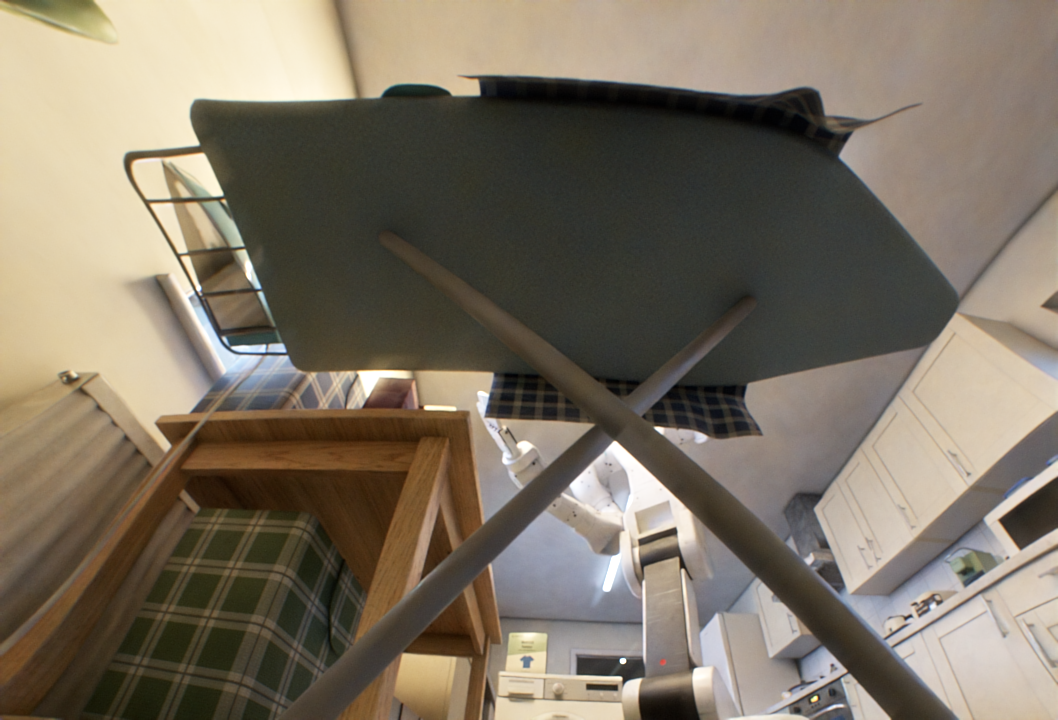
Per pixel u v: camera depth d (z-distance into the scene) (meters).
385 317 0.582
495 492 3.228
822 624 0.166
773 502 3.196
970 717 1.242
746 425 0.640
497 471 3.039
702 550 1.020
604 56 1.178
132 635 0.423
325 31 1.049
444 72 1.219
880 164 1.360
